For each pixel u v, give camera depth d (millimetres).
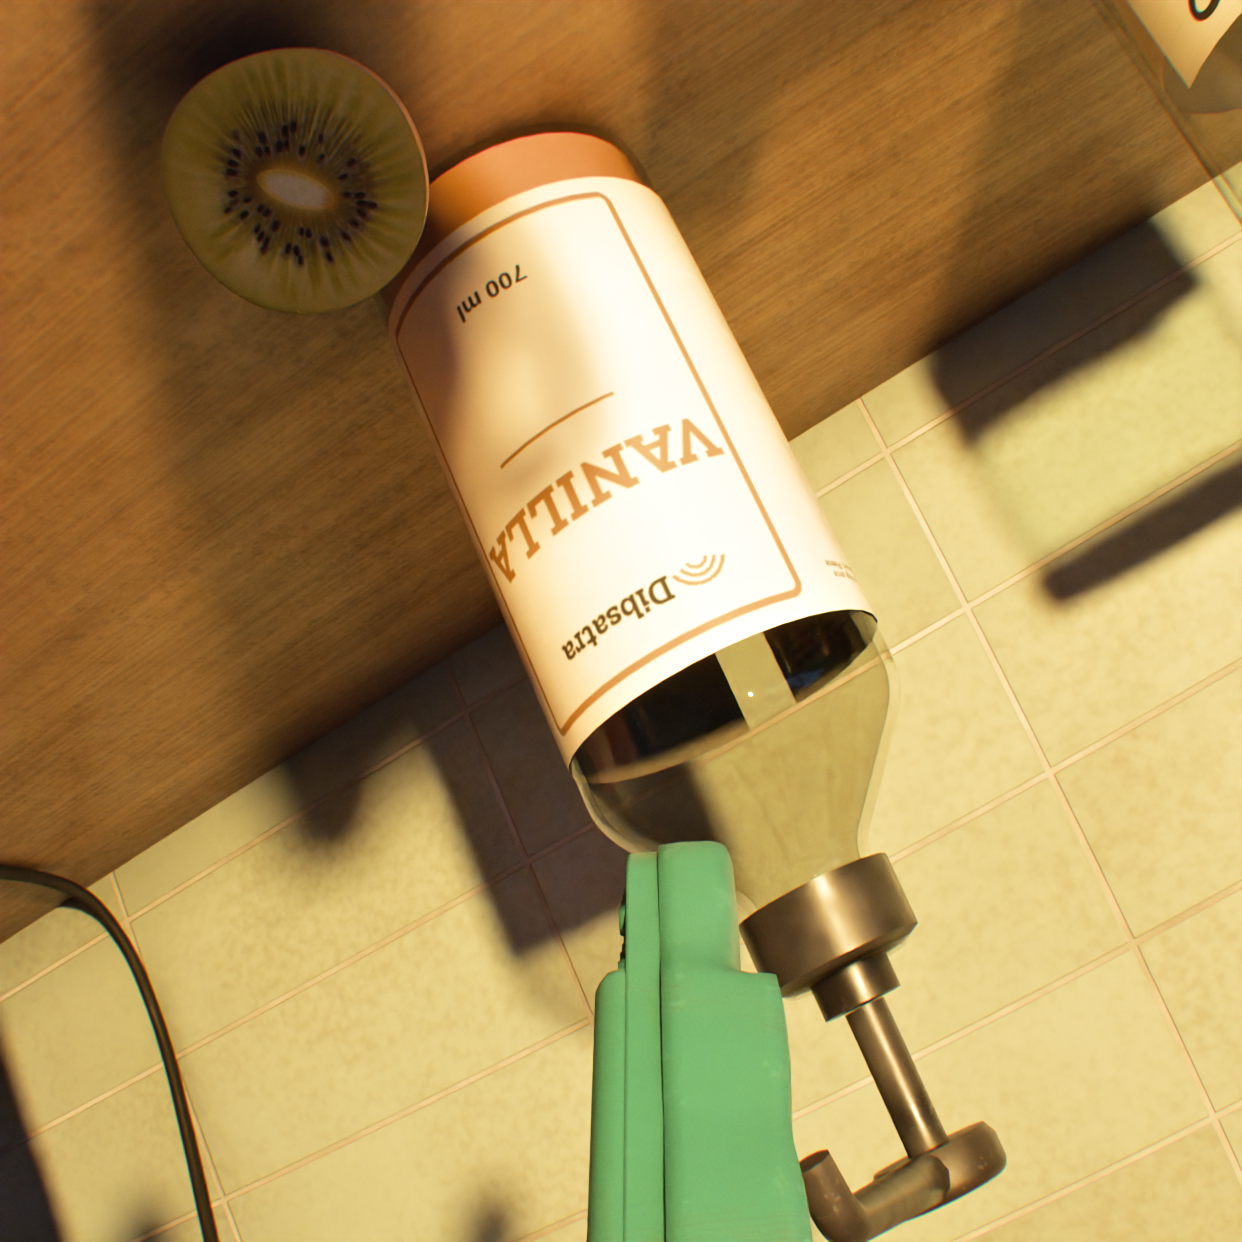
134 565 458
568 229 340
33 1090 700
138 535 443
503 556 337
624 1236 110
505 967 611
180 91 296
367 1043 631
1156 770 523
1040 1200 517
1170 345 541
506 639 631
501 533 337
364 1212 621
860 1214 243
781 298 487
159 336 365
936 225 486
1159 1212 501
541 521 327
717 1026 129
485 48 325
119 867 695
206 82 281
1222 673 519
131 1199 669
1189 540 529
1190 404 535
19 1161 698
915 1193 273
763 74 376
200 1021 666
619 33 339
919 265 507
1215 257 538
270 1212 639
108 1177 676
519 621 338
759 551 317
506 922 613
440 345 346
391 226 293
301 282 298
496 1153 601
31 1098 700
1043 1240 515
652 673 311
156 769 609
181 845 682
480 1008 613
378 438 456
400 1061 624
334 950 643
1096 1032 519
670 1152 117
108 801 617
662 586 313
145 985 668
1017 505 556
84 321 346
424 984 624
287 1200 636
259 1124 647
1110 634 536
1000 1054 531
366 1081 629
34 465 388
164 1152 665
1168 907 515
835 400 578
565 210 342
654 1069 126
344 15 297
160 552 458
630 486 320
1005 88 428
